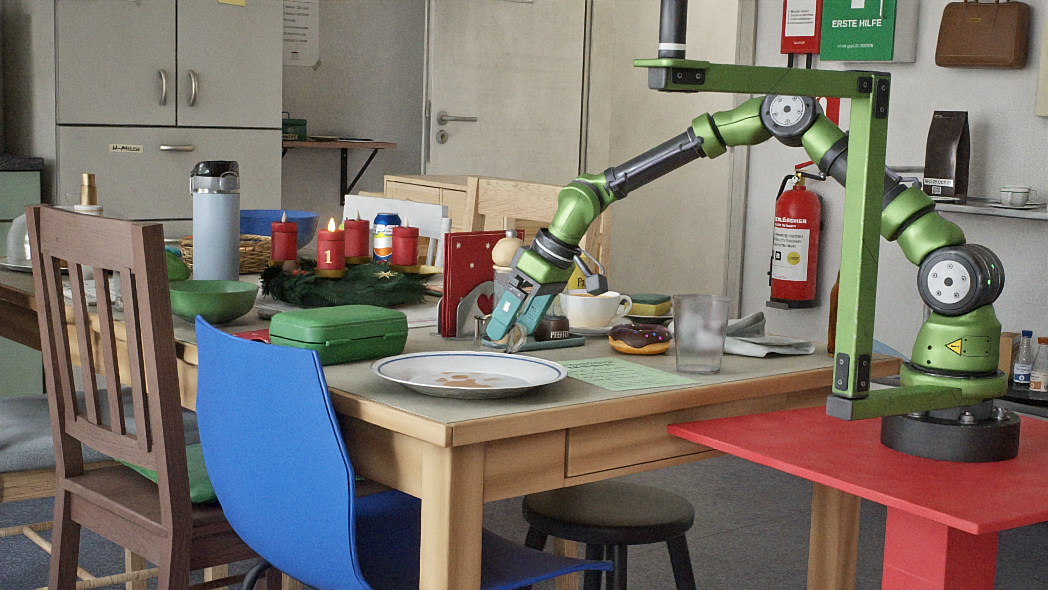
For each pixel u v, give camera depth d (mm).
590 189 1975
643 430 1922
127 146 4567
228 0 4730
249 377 1836
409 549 2124
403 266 2565
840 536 2241
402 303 2569
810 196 5068
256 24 4811
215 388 1940
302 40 5453
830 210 5150
